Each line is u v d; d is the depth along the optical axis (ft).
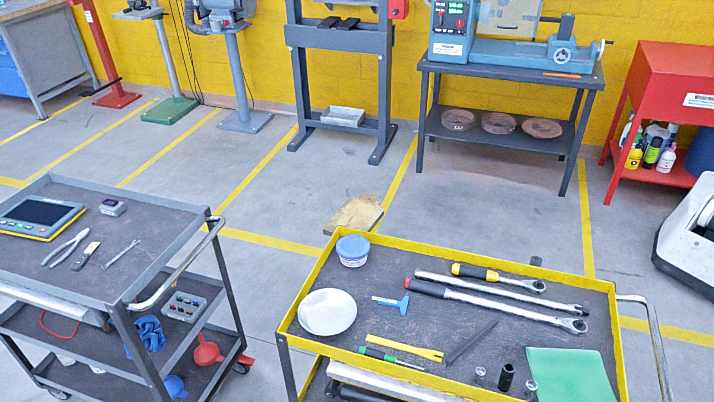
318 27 10.104
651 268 8.176
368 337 3.758
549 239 8.849
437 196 10.031
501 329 3.811
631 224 9.147
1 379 6.668
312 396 4.631
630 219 9.271
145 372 4.536
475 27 9.470
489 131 10.141
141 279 4.231
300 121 11.931
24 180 10.891
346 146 11.826
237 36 12.458
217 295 5.567
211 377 5.949
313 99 12.832
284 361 3.900
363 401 4.446
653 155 9.216
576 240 8.809
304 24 10.807
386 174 10.759
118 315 4.016
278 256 8.636
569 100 10.580
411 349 3.658
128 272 4.428
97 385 5.882
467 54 8.964
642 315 7.356
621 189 10.093
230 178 10.765
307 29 10.233
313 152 11.623
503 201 9.839
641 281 7.936
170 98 14.012
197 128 12.795
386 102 10.846
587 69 8.547
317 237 9.042
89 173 11.074
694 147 9.133
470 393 3.321
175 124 13.019
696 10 8.802
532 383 3.316
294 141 11.760
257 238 9.053
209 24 11.518
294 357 6.889
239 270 8.365
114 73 13.958
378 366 3.504
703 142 8.888
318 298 4.010
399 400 4.380
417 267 4.404
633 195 9.910
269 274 8.269
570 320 3.790
